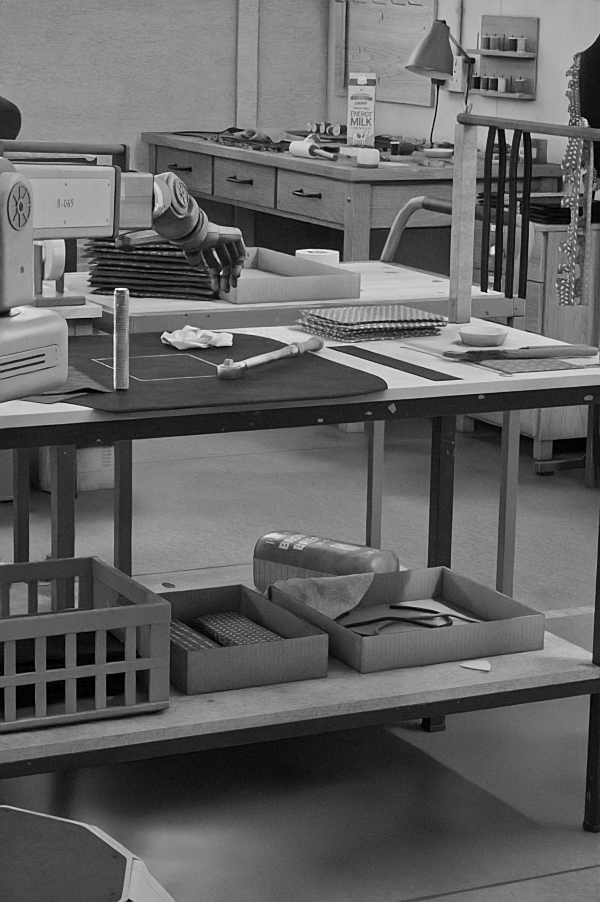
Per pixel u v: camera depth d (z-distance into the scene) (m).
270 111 8.267
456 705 3.437
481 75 7.344
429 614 3.808
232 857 3.471
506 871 3.439
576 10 6.836
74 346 3.562
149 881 2.798
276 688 3.406
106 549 5.327
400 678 3.467
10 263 2.579
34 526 5.535
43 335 2.588
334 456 6.427
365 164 6.635
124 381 3.185
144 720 3.246
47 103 7.875
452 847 3.530
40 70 7.840
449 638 3.545
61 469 3.768
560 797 3.758
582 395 3.425
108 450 5.936
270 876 3.401
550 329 6.347
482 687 3.453
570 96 6.498
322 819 3.637
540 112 7.059
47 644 3.286
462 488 6.052
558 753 3.974
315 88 8.331
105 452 5.933
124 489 3.836
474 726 4.109
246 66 8.171
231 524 5.597
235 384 3.257
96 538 5.429
